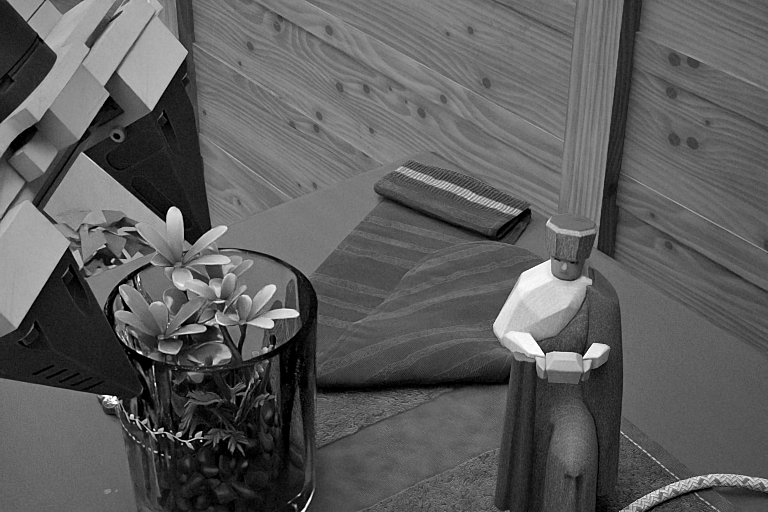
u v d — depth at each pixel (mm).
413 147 1109
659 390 623
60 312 441
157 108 512
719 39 814
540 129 969
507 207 736
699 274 896
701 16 819
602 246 945
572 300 500
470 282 685
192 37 1344
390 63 1088
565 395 518
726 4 801
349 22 1117
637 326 664
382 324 644
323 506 552
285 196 1301
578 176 932
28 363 442
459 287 680
